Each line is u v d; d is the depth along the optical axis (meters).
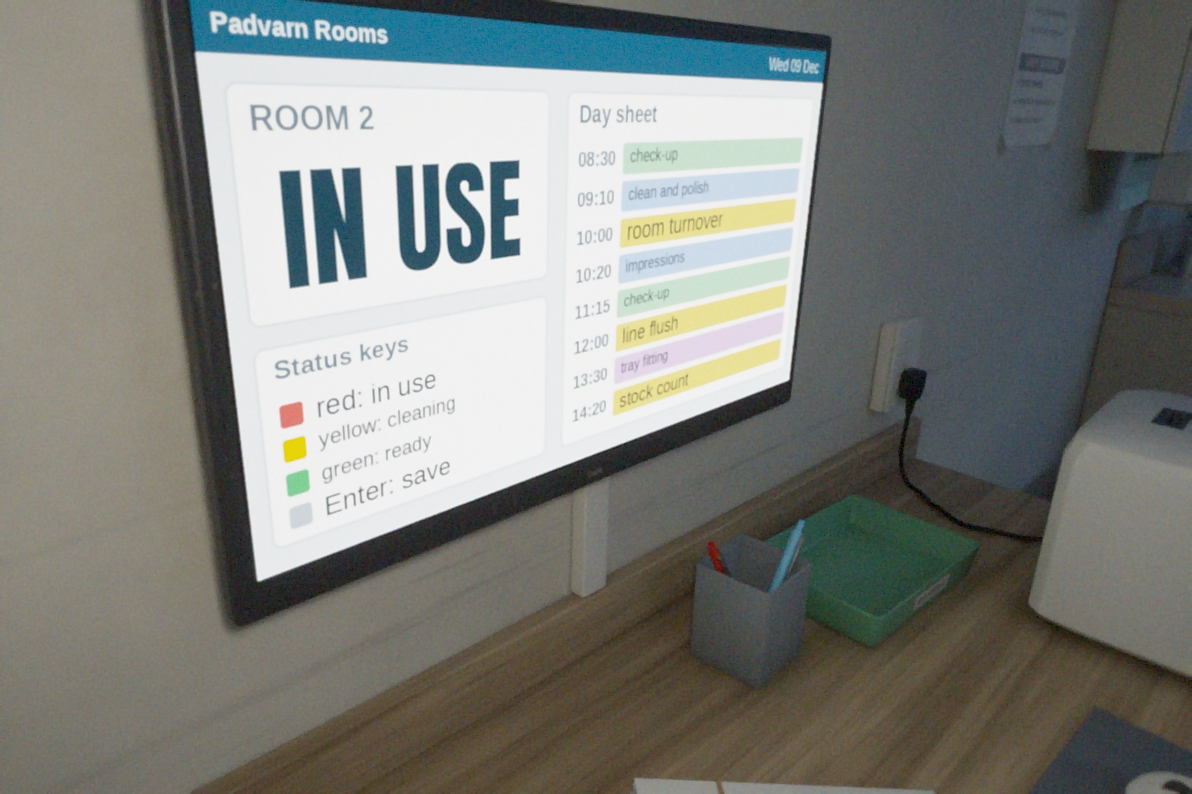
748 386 0.701
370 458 0.451
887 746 0.671
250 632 0.537
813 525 0.956
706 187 0.594
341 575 0.458
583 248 0.523
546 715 0.693
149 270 0.439
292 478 0.421
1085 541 0.776
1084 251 1.607
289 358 0.403
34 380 0.415
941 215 1.110
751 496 0.945
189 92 0.343
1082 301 1.685
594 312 0.545
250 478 0.405
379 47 0.395
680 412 0.642
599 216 0.526
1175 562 0.730
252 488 0.407
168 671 0.504
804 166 0.675
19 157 0.387
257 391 0.396
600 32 0.488
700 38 0.550
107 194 0.416
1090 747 0.673
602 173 0.518
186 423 0.473
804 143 0.667
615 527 0.781
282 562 0.429
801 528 0.755
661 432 0.632
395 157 0.416
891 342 1.059
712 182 0.597
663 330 0.601
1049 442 1.783
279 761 0.558
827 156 0.875
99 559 0.459
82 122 0.401
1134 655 0.774
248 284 0.380
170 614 0.496
